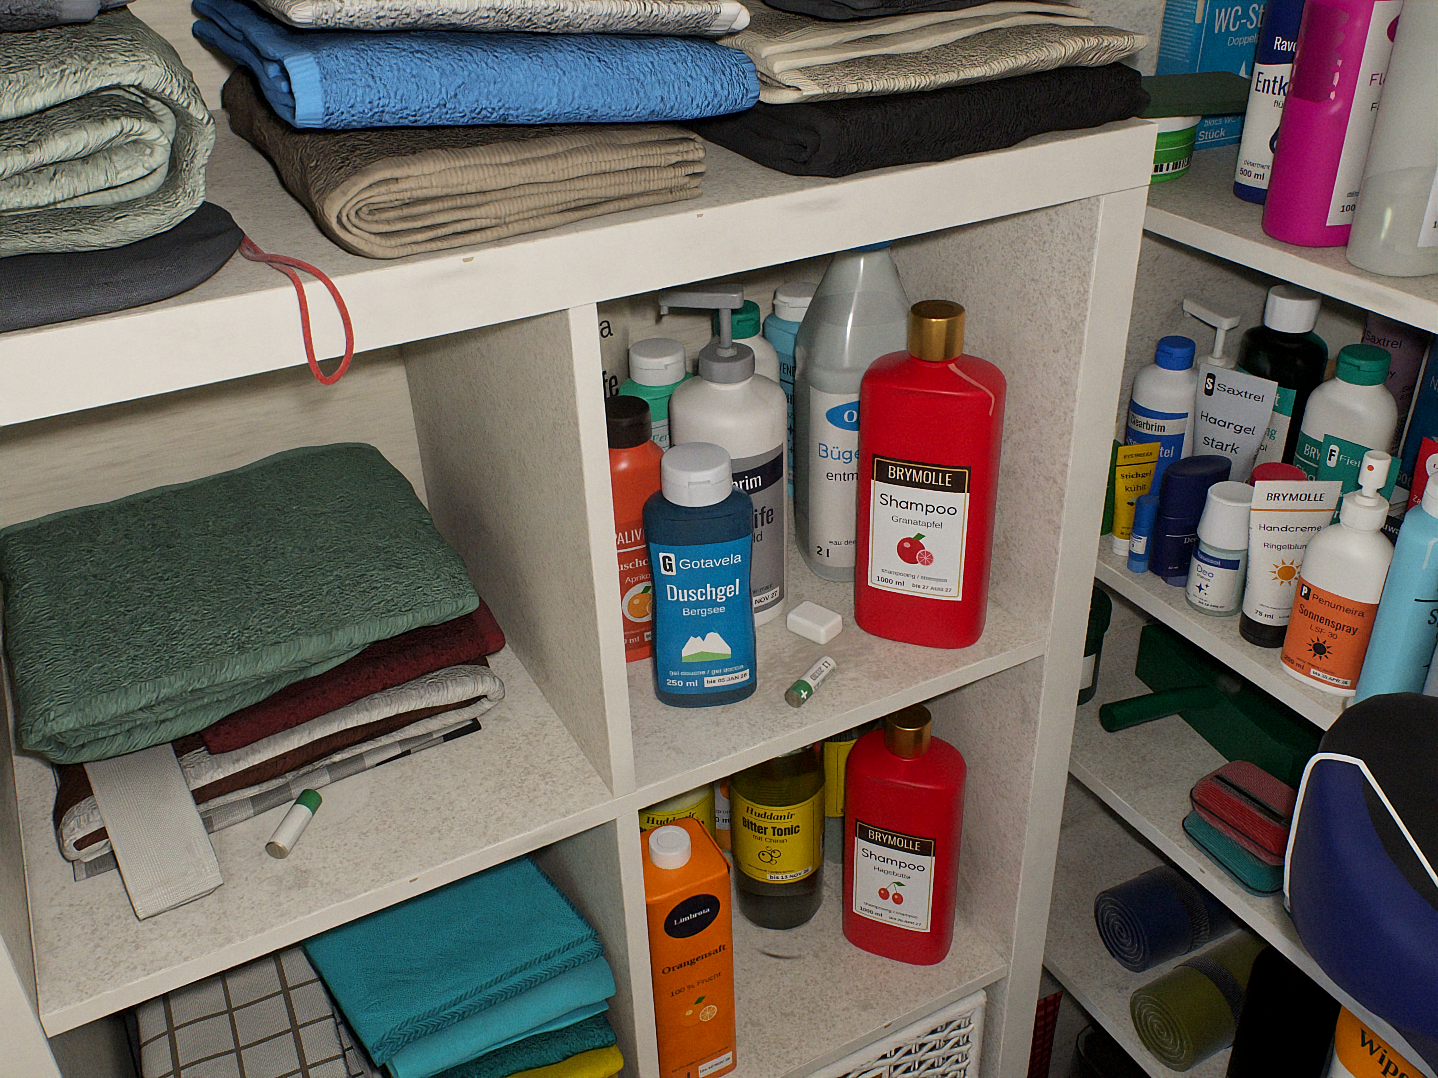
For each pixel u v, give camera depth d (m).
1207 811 1.129
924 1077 1.213
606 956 0.983
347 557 0.879
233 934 0.761
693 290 0.904
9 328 0.545
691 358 1.202
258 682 0.817
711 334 1.200
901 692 0.937
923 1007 1.134
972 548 0.930
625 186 0.668
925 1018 1.167
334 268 0.621
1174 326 1.272
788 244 0.719
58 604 0.843
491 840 0.820
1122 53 0.772
